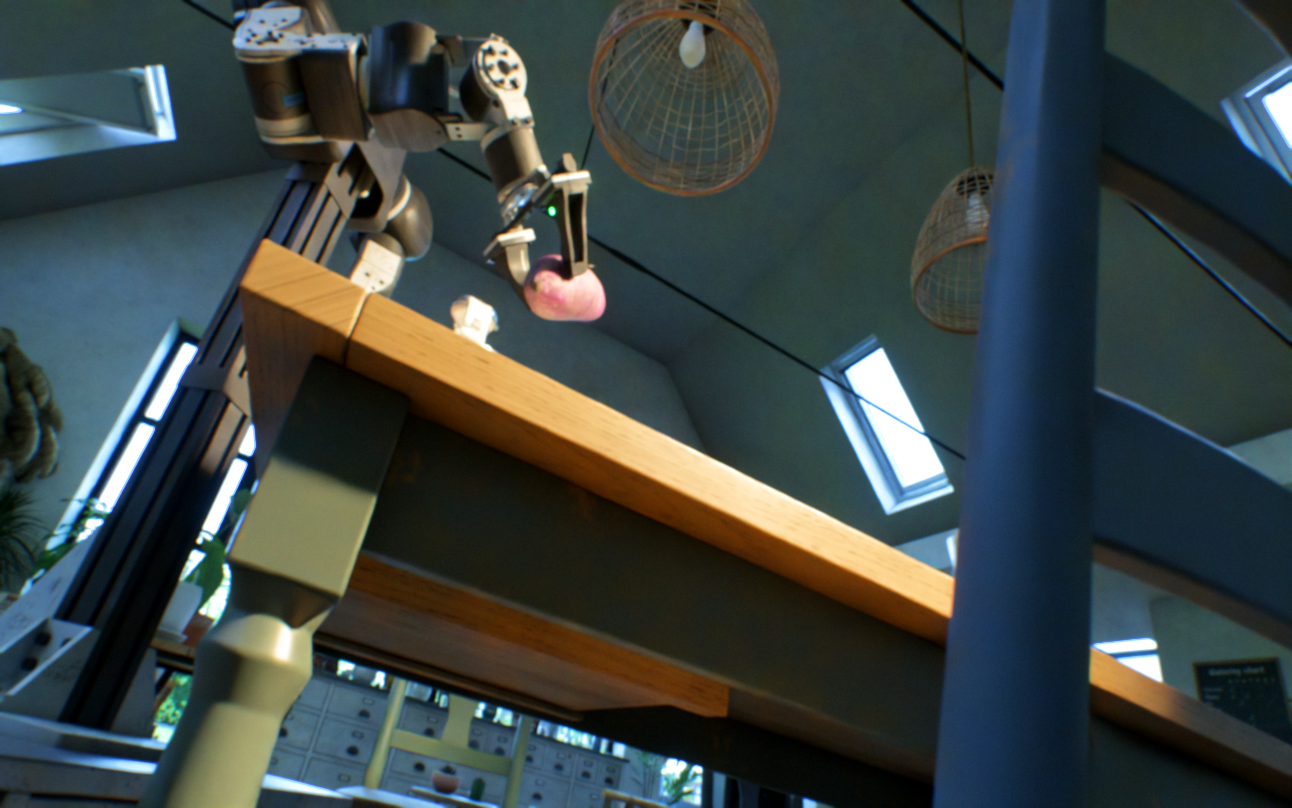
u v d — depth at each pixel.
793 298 5.621
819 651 0.617
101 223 5.040
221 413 0.745
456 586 0.490
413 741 1.577
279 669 0.395
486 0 4.288
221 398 0.735
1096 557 0.199
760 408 6.323
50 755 0.450
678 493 0.522
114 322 4.880
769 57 1.285
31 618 0.636
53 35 3.887
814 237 5.276
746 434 6.585
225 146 5.296
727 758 1.353
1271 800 0.913
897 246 4.754
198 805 0.359
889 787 1.526
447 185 5.710
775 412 6.186
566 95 4.740
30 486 4.362
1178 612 5.121
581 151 5.117
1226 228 0.245
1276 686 4.461
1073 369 0.194
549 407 0.488
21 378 4.049
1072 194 0.213
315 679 4.585
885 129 4.443
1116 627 5.904
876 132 4.474
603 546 0.544
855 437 5.639
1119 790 0.763
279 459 0.425
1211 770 0.865
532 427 0.481
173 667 2.832
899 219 4.682
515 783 1.592
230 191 5.581
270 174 5.793
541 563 0.514
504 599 0.493
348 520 0.433
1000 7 3.702
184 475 0.697
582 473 0.529
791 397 5.975
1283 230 0.259
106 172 4.882
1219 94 3.227
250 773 0.382
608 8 4.165
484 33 4.480
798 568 0.601
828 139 4.592
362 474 0.447
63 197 4.857
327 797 0.717
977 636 0.179
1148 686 0.746
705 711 0.727
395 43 0.655
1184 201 0.240
